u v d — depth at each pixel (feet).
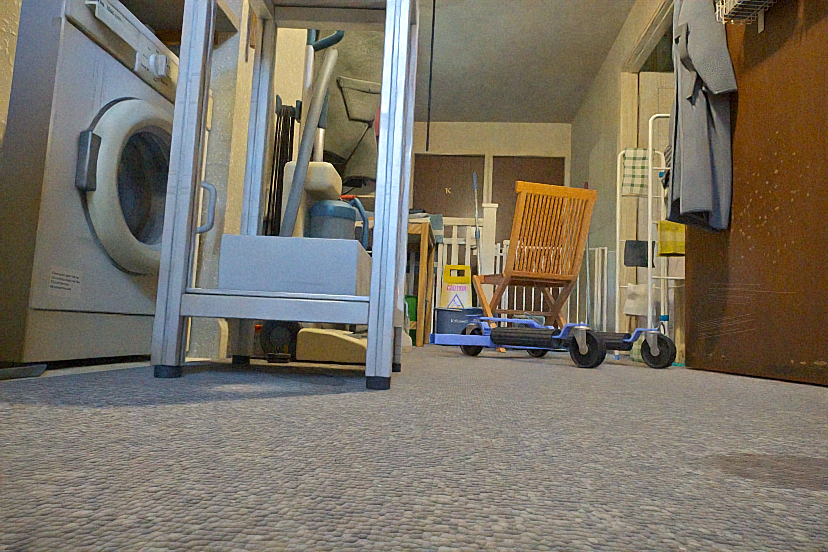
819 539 0.910
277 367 3.852
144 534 0.791
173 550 0.742
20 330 2.737
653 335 6.378
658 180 12.013
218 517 0.874
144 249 3.498
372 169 6.427
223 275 3.053
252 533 0.815
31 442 1.309
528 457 1.412
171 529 0.815
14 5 2.351
